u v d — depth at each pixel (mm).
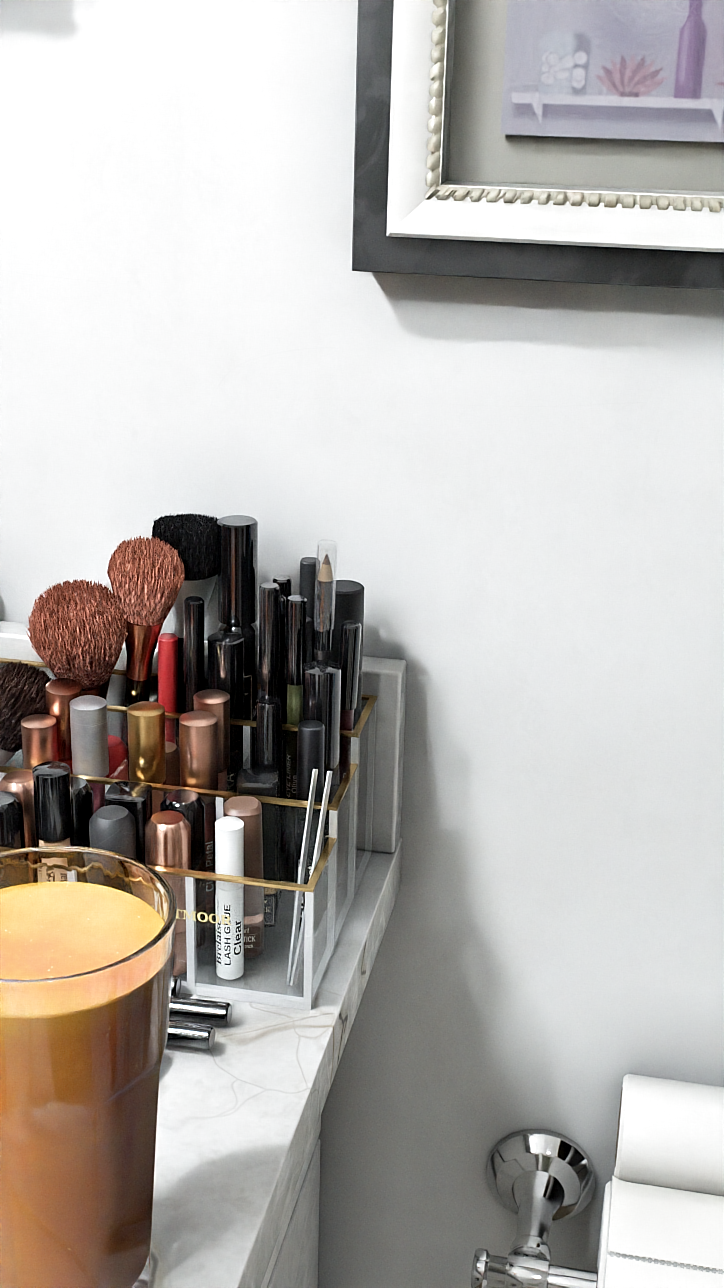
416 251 690
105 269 754
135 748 712
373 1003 871
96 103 727
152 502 792
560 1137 874
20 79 730
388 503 767
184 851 674
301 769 701
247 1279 542
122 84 721
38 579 820
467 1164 897
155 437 779
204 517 764
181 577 730
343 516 774
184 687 776
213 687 745
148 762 713
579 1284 802
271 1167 584
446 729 803
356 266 697
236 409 766
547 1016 852
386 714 783
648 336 714
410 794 821
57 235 753
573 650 774
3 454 799
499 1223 907
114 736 753
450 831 824
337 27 694
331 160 715
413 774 816
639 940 824
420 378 742
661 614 759
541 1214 846
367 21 660
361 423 755
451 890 836
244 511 783
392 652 794
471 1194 904
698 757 781
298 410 759
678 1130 804
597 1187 885
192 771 709
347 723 738
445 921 843
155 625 741
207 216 735
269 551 788
